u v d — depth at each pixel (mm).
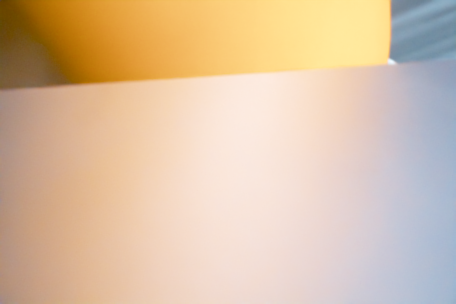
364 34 64
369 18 64
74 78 55
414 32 101
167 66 55
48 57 54
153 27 52
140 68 55
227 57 56
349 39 63
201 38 54
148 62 55
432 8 100
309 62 60
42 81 57
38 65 55
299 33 57
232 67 56
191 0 52
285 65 59
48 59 54
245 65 57
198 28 53
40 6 51
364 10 63
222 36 55
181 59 54
